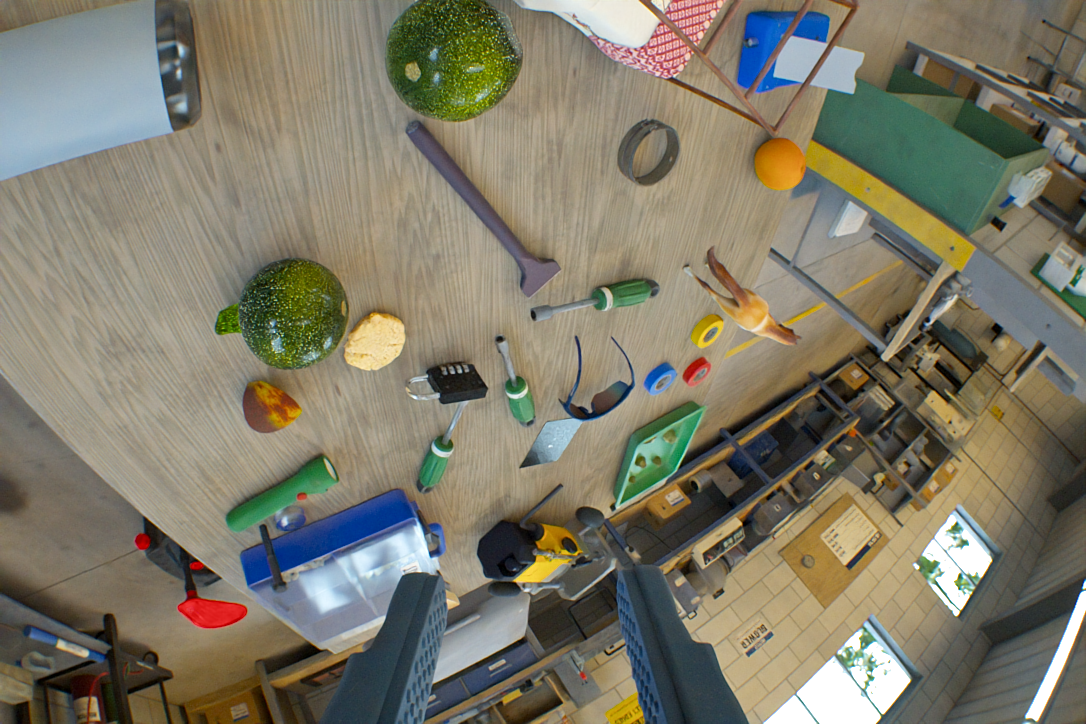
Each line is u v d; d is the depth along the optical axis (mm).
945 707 3039
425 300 498
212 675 2550
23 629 1184
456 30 248
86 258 278
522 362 656
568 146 456
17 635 1173
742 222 704
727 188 628
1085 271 1155
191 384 404
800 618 3706
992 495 4469
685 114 499
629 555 3363
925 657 3367
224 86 266
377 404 564
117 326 326
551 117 423
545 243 531
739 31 447
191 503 498
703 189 604
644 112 470
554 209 504
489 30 256
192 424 433
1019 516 4266
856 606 3748
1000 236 1373
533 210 491
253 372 438
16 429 967
